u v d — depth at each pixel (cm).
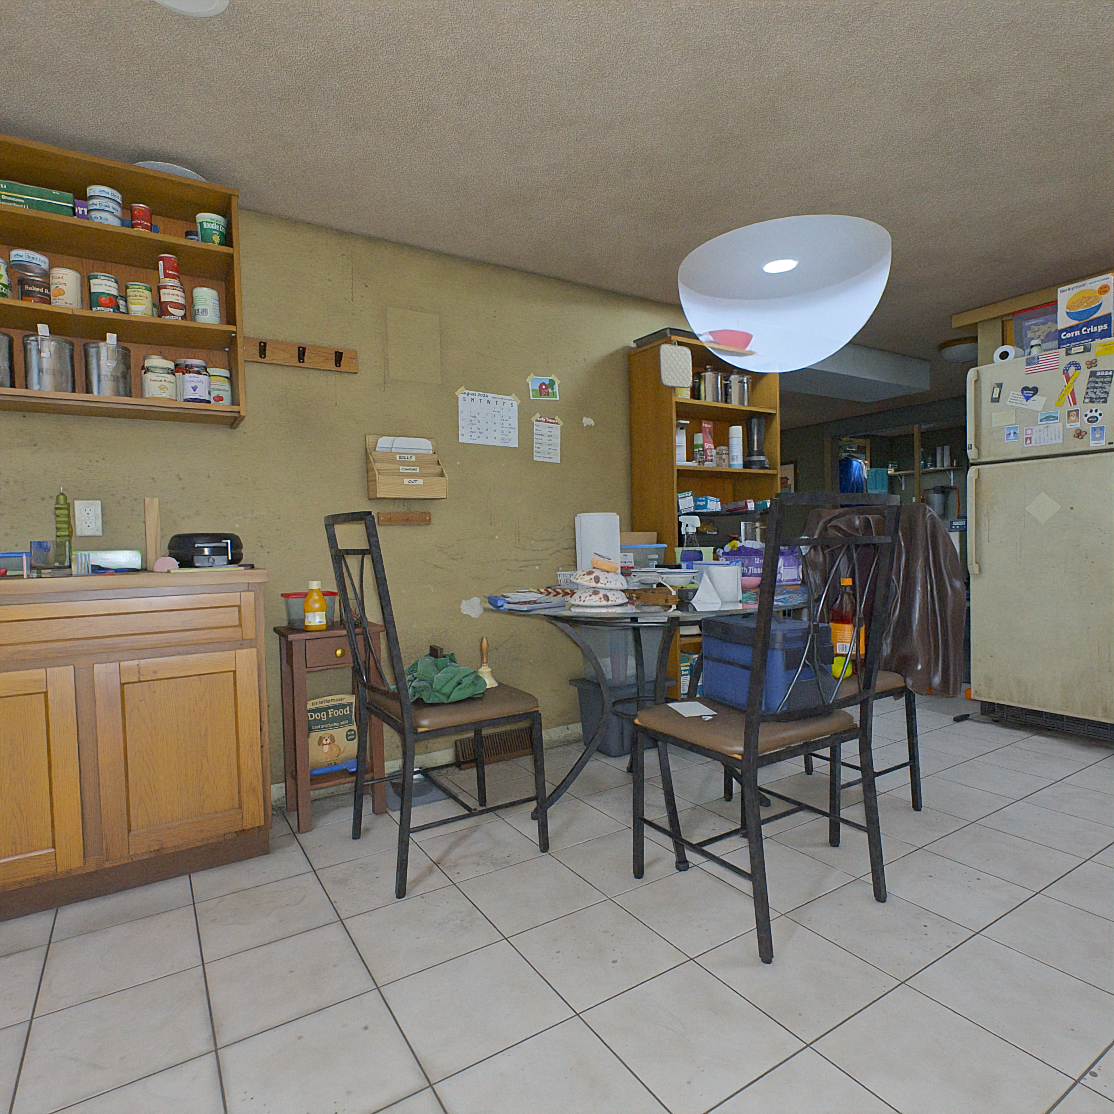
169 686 182.0
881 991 136.3
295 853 204.4
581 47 160.4
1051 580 292.8
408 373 265.9
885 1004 132.6
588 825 219.1
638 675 241.8
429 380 270.7
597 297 314.8
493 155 204.3
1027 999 133.0
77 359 207.6
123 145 194.5
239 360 208.5
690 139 198.7
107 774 174.1
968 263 296.3
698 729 162.6
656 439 308.7
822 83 175.4
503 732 288.9
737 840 205.6
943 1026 126.3
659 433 306.8
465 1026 129.5
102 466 212.4
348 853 203.5
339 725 238.2
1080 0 150.0
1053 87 179.4
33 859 166.1
